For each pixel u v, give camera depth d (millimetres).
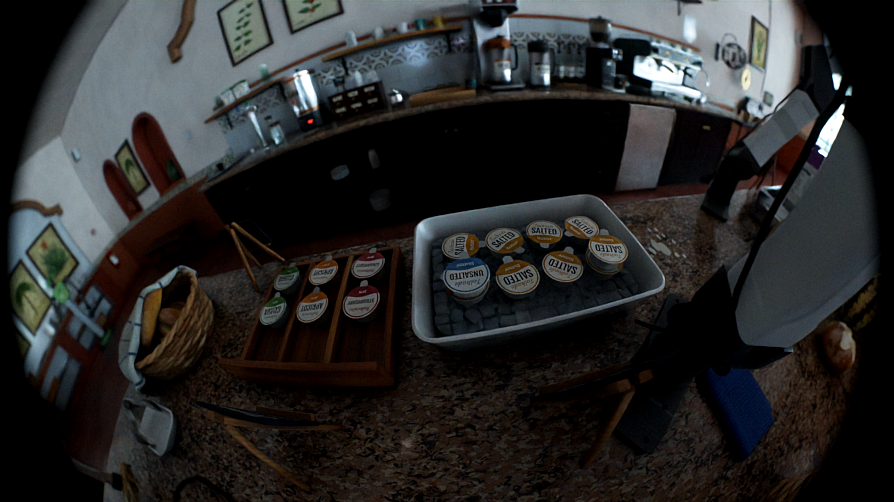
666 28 1239
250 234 367
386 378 217
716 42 1126
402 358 266
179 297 374
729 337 84
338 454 188
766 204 244
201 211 2326
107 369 1066
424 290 276
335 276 345
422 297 263
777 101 1240
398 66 1681
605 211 305
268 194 1676
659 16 1172
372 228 2096
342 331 290
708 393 144
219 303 378
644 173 1757
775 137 169
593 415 182
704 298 122
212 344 304
